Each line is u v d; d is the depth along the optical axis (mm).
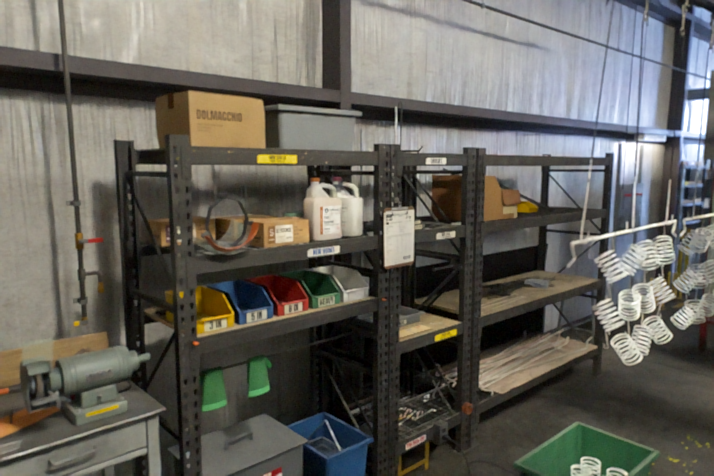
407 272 3836
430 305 3754
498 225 3525
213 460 2535
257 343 3414
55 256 2602
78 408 2000
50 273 2593
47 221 2564
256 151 2265
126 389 2275
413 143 4198
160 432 3044
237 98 2293
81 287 2417
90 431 1933
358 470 2933
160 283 2955
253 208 3298
